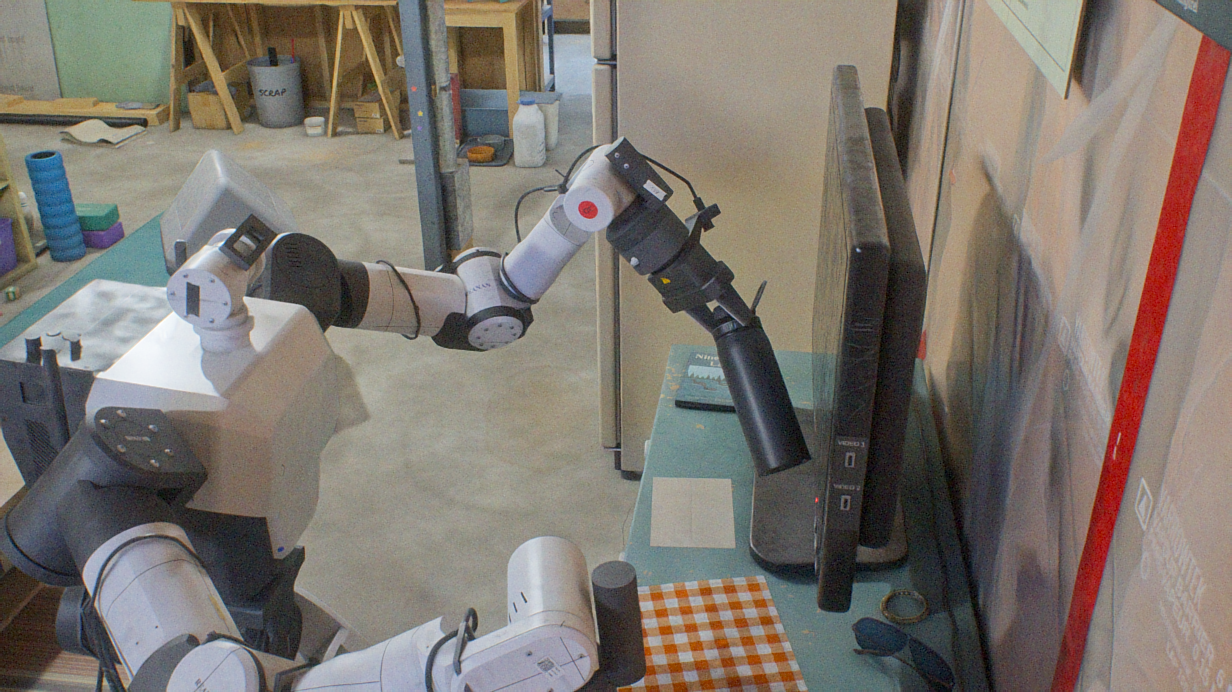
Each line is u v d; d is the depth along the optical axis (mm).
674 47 2577
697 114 2642
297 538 1282
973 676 1385
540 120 5598
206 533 1160
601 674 849
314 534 2961
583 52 7962
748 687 1372
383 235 4868
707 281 1405
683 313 2892
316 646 1477
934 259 2169
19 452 1174
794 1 2488
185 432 1089
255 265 1183
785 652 1426
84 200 5326
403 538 2940
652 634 1459
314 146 6046
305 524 1302
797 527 1626
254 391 1132
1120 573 998
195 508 1119
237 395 1109
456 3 5883
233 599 1240
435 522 3001
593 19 2577
